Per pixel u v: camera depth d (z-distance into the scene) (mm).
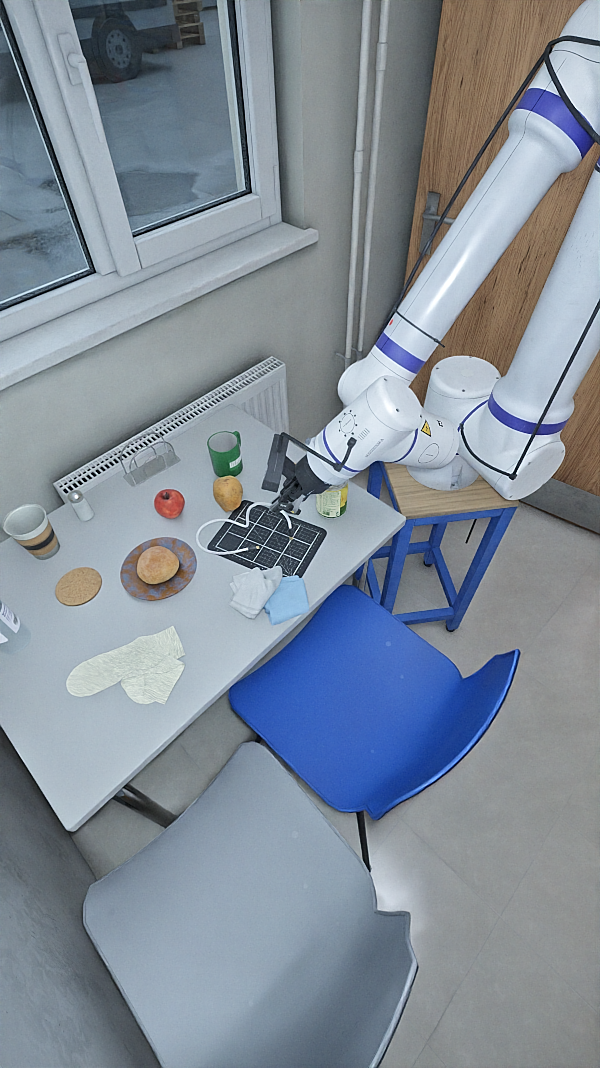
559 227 1426
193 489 1272
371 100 1410
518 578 1950
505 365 1797
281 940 945
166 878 1002
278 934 951
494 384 1083
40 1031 705
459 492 1271
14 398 1145
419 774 991
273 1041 842
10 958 767
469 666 1734
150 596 1061
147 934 942
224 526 1191
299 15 1138
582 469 1901
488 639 1795
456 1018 1194
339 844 1017
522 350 901
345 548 1146
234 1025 869
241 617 1042
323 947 928
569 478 1960
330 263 1653
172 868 1013
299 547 1147
